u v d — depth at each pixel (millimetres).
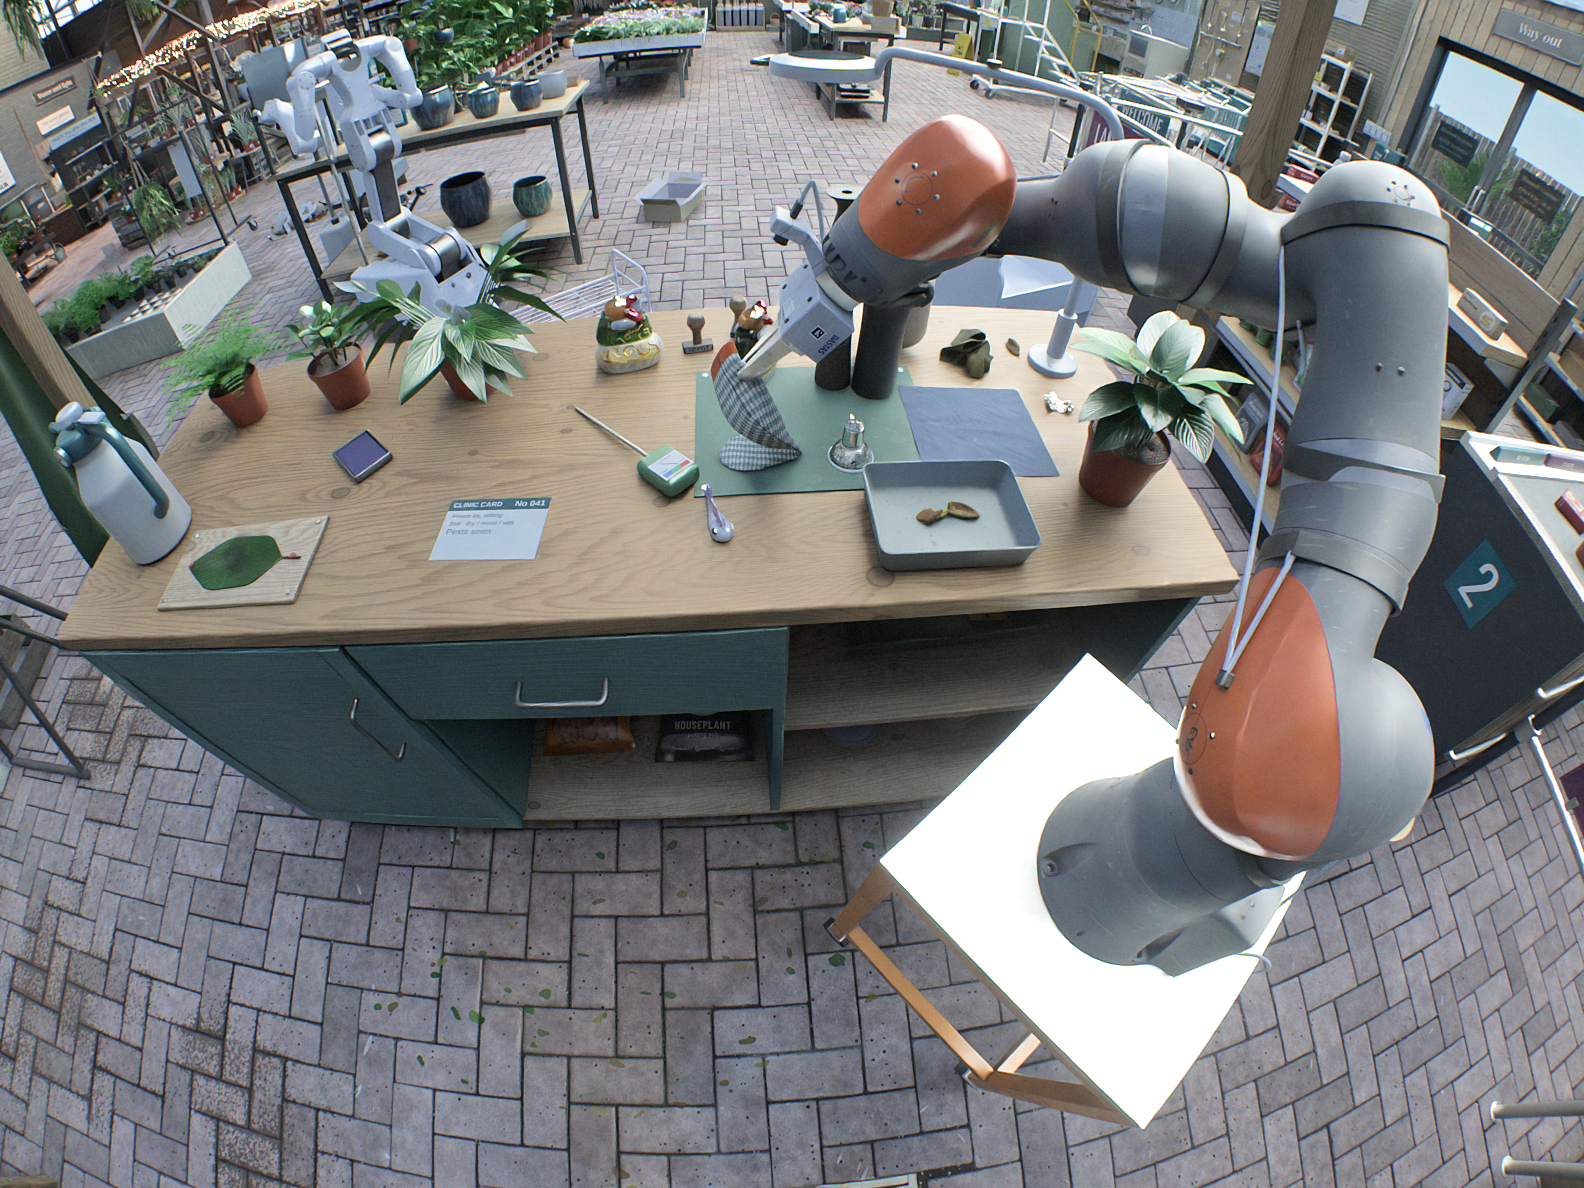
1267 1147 893
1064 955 629
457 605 718
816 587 734
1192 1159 918
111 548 784
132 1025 989
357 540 782
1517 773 1352
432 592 729
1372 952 1129
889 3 4198
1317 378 374
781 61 807
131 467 632
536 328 1088
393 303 840
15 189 5756
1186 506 820
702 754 1406
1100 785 691
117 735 1502
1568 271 2261
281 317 3106
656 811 1370
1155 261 440
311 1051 1063
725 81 6367
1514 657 988
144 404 2681
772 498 818
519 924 1302
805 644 1155
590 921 1316
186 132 4365
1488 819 1279
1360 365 336
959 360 997
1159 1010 577
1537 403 2660
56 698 1558
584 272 3127
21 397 643
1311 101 4395
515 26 6598
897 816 1469
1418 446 321
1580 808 765
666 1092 1098
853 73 789
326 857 1361
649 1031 1173
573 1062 1124
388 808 1247
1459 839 1264
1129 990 596
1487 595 1080
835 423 905
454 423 925
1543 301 864
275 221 4041
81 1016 958
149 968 1097
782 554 763
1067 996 600
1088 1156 965
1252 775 358
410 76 2086
